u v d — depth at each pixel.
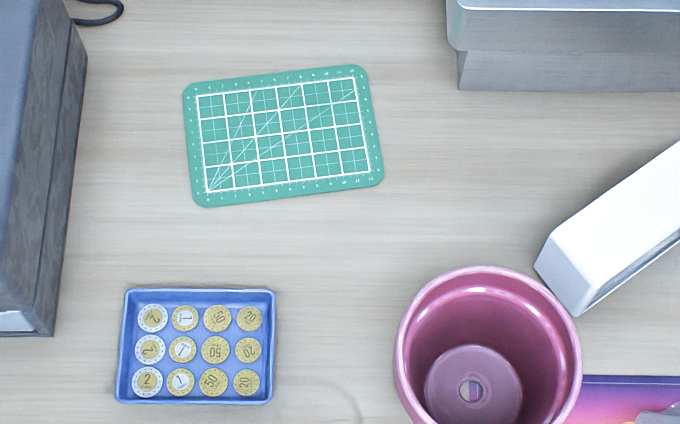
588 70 0.961
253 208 0.943
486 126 0.981
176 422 0.864
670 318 0.909
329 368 0.885
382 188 0.953
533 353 0.836
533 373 0.844
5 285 0.768
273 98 0.986
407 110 0.987
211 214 0.940
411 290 0.914
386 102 0.990
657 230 0.840
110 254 0.923
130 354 0.881
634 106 0.993
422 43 1.017
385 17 1.028
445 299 0.814
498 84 0.985
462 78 0.975
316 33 1.019
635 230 0.840
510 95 0.995
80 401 0.870
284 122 0.976
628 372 0.888
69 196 0.931
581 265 0.830
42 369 0.880
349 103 0.986
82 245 0.926
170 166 0.958
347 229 0.936
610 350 0.896
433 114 0.985
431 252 0.929
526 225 0.941
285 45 1.013
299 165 0.958
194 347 0.883
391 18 1.028
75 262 0.919
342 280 0.917
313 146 0.967
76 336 0.892
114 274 0.915
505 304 0.820
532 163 0.966
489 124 0.982
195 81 0.995
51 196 0.871
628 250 0.833
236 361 0.883
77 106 0.956
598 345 0.897
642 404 0.876
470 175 0.960
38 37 0.828
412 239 0.934
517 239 0.936
